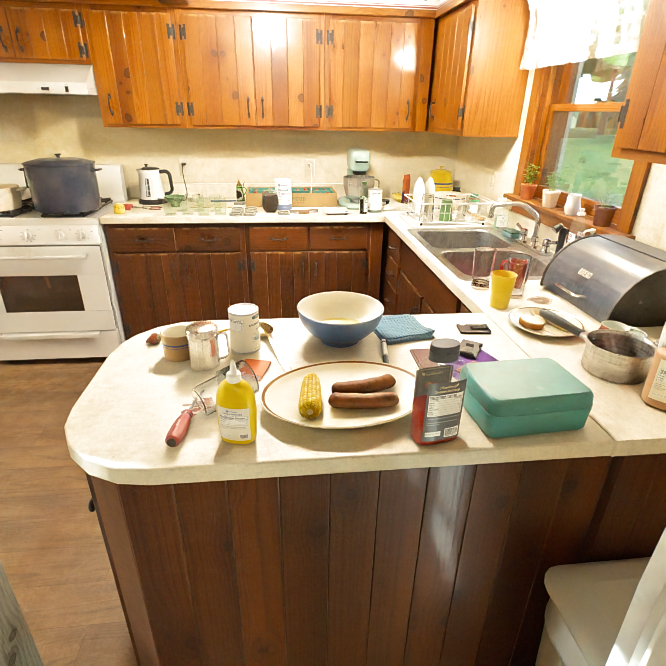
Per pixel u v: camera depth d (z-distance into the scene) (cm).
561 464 94.8
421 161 330.4
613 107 181.7
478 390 90.3
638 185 161.5
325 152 320.8
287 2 253.9
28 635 79.4
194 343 106.6
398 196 318.7
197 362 108.7
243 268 287.6
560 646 91.7
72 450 84.5
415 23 265.9
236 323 114.1
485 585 108.7
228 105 273.2
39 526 179.8
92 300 275.8
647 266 134.4
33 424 237.4
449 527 99.1
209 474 81.4
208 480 82.0
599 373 109.3
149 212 275.9
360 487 91.4
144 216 265.5
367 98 279.7
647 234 160.5
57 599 153.3
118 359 114.1
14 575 160.9
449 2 241.5
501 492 96.3
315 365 107.9
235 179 321.8
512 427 87.6
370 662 116.8
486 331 130.9
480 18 220.2
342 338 115.4
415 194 264.3
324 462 83.1
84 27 251.4
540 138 230.0
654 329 135.8
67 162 247.9
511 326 136.0
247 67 266.1
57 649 139.2
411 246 225.0
